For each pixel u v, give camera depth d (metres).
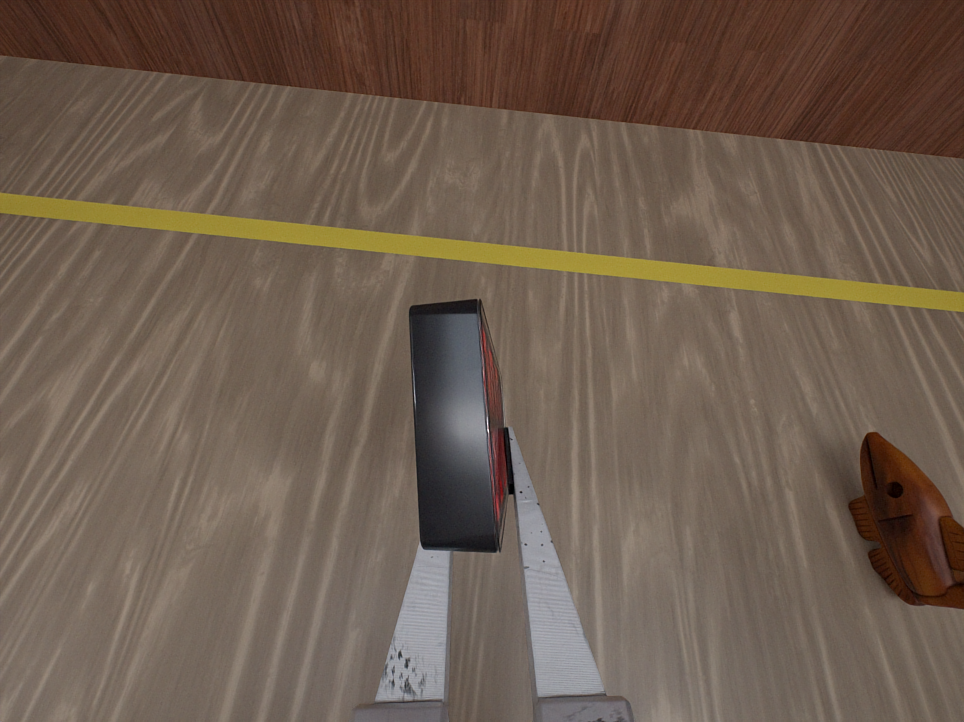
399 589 0.276
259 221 0.416
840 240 0.452
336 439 0.319
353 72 0.503
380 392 0.339
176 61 0.508
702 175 0.489
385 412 0.332
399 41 0.471
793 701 0.260
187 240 0.400
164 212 0.414
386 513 0.297
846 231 0.459
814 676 0.267
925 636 0.281
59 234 0.394
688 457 0.329
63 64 0.516
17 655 0.248
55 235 0.394
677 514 0.308
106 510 0.287
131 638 0.255
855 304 0.412
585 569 0.288
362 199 0.439
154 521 0.286
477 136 0.498
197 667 0.250
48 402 0.320
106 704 0.240
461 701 0.250
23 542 0.275
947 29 0.425
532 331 0.375
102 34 0.489
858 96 0.483
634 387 0.355
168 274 0.381
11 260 0.378
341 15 0.455
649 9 0.430
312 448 0.315
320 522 0.292
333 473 0.307
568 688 0.113
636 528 0.302
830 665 0.270
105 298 0.365
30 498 0.288
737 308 0.401
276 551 0.282
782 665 0.268
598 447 0.329
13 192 0.415
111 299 0.365
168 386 0.331
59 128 0.462
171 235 0.402
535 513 0.159
